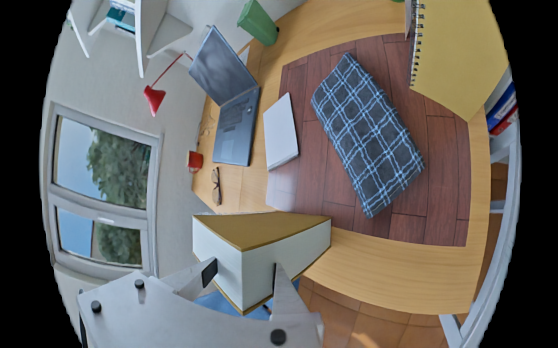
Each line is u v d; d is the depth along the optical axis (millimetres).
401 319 472
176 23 444
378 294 173
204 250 145
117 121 457
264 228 163
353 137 219
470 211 77
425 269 126
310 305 926
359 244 217
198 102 922
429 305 99
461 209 93
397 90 197
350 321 702
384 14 211
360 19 255
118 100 445
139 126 590
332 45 305
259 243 110
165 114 732
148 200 696
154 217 670
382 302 164
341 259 234
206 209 1009
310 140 317
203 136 834
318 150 301
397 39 193
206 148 759
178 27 458
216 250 123
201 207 975
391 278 165
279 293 80
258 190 410
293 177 335
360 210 226
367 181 199
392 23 199
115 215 468
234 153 500
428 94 148
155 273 627
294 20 415
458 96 87
